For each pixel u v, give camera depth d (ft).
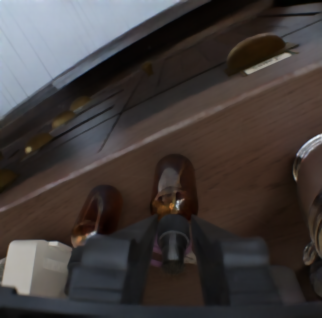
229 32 2.555
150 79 2.052
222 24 3.093
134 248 0.375
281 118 0.769
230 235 0.438
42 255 0.883
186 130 0.803
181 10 2.651
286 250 1.025
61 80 3.021
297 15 1.698
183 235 0.569
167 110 1.088
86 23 0.615
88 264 0.339
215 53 1.823
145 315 0.266
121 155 0.853
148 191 0.912
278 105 0.751
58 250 0.984
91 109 2.415
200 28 3.132
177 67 2.062
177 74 1.796
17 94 0.706
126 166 0.870
